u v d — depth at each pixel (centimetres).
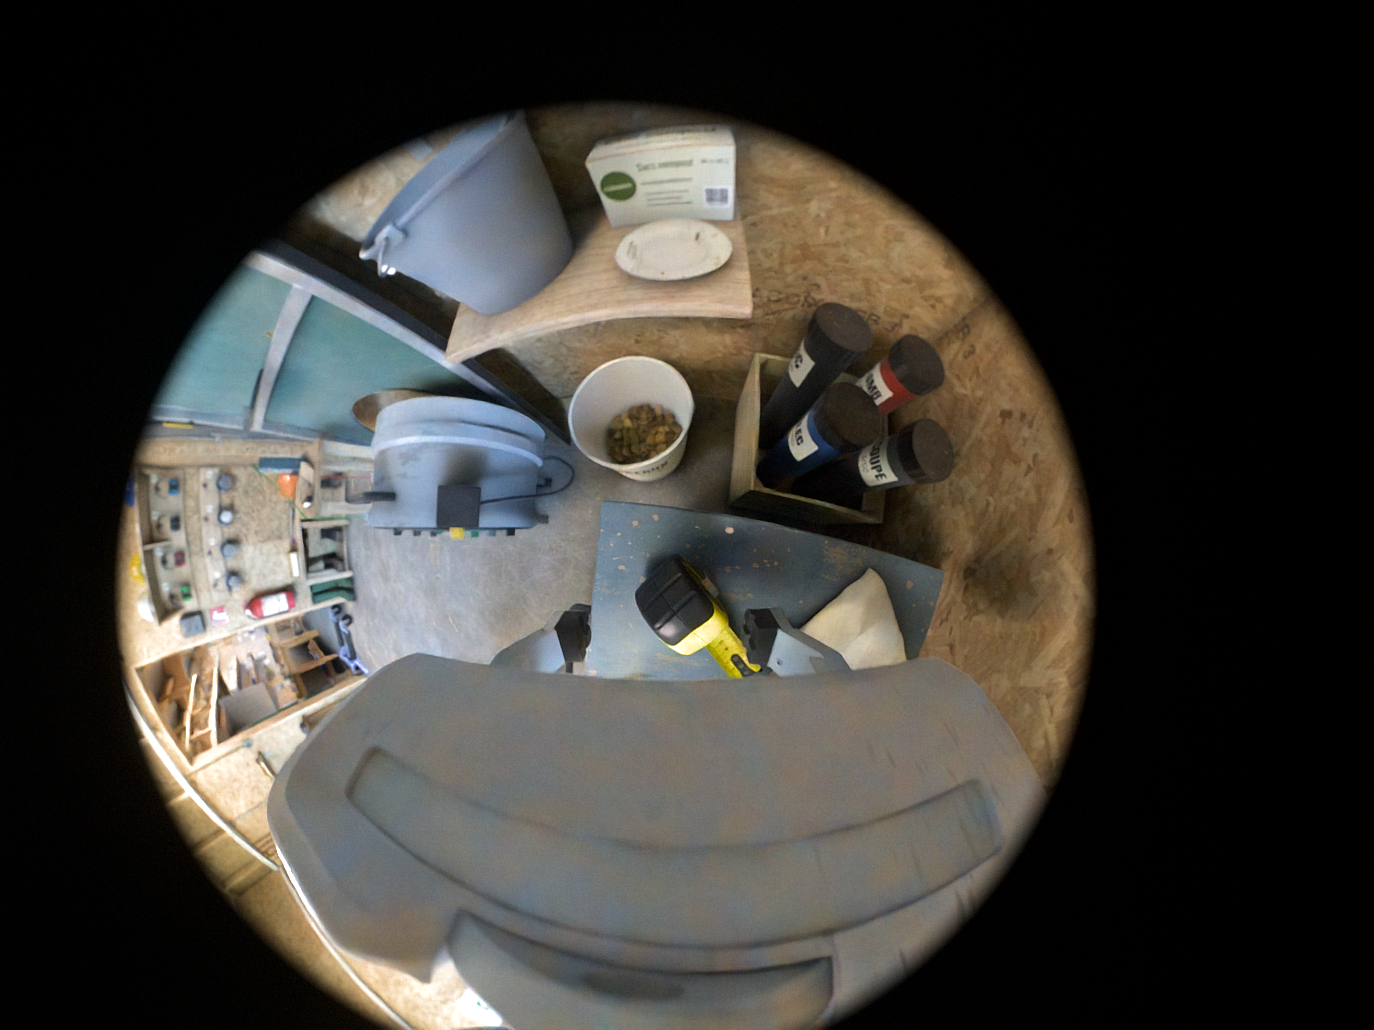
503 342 21.3
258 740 81.0
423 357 31.5
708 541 23.1
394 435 37.3
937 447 14.4
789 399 34.3
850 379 29.3
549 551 93.4
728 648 23.6
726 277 11.9
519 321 18.8
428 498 43.5
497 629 110.9
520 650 8.8
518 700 5.8
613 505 25.2
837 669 5.6
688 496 74.1
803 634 7.4
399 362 30.9
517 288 15.4
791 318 24.7
